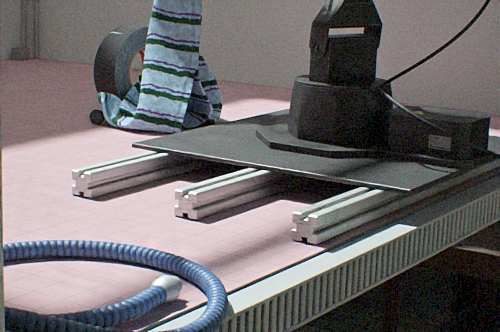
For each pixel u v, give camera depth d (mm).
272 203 1270
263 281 1001
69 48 2464
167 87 1671
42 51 2510
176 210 1197
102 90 1790
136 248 1025
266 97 2050
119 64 1762
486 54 1936
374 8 1422
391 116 1364
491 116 1925
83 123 1730
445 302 3444
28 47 2491
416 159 1340
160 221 1178
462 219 1309
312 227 1107
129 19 2357
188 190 1196
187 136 1459
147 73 1681
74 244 1035
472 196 1348
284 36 2155
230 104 1957
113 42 1775
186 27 1690
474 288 2639
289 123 1458
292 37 2146
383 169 1298
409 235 1193
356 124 1390
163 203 1254
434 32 1983
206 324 852
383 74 2053
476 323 2619
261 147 1403
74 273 996
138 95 1788
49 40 2493
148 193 1298
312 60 1414
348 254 1092
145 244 1093
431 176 1270
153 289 901
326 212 1118
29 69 2332
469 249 2358
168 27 1700
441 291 3549
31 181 1338
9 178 1350
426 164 1334
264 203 1269
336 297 1067
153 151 1386
